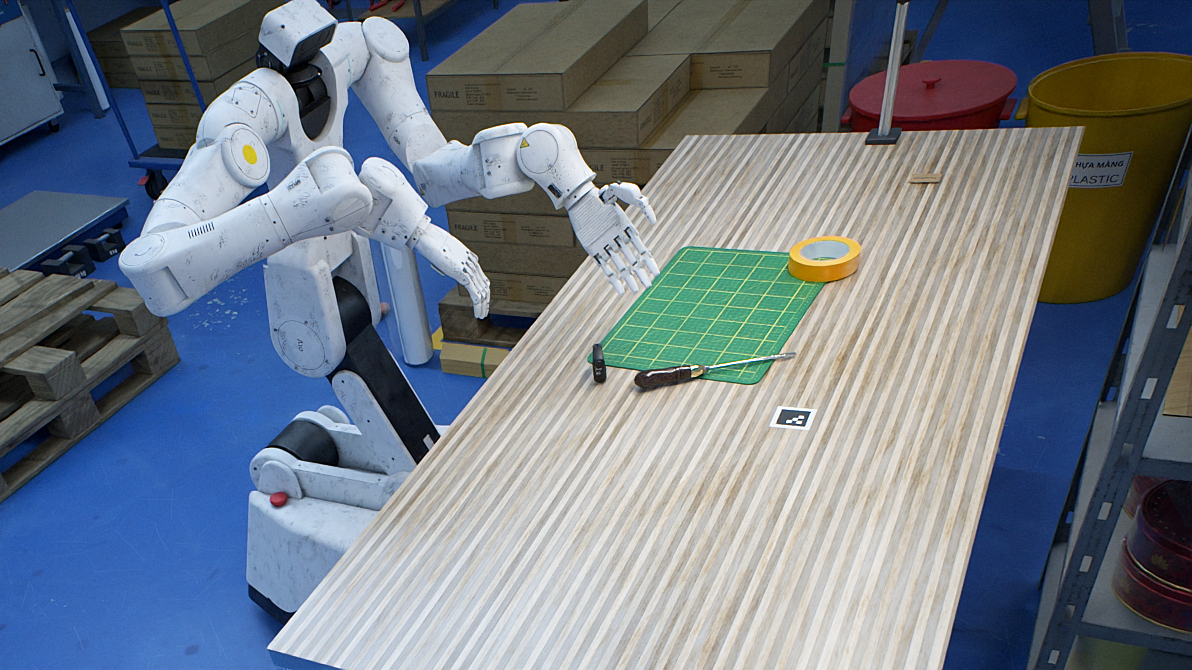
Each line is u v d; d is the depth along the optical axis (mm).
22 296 3746
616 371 1763
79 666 2655
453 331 3595
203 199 1645
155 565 2926
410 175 4857
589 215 1652
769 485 1471
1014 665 2194
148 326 3664
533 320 3647
